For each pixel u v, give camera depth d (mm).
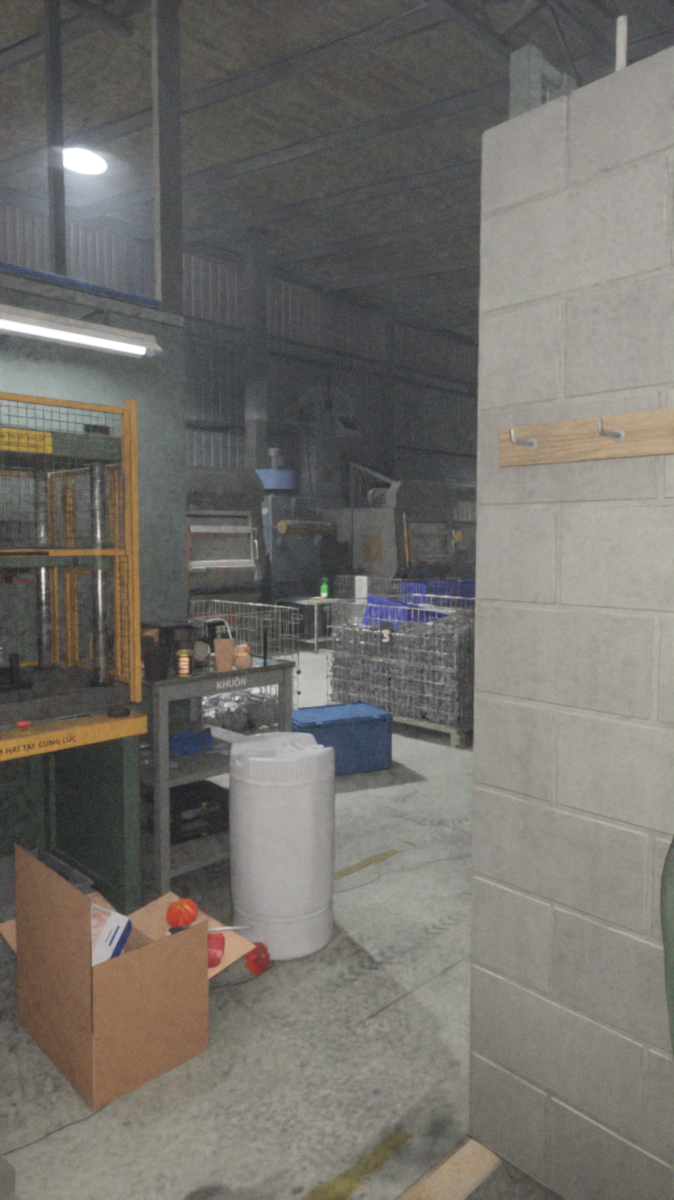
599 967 1522
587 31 5912
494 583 1654
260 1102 1871
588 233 1469
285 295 11871
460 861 3263
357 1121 1811
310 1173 1664
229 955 2136
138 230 9964
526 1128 1660
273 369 11802
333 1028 2152
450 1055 2041
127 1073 1897
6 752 2156
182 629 3254
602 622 1485
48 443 2364
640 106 1388
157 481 3435
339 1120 1814
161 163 3383
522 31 6274
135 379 3337
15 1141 1752
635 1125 1484
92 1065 1832
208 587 8402
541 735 1590
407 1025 2166
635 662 1442
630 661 1449
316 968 2451
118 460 2528
